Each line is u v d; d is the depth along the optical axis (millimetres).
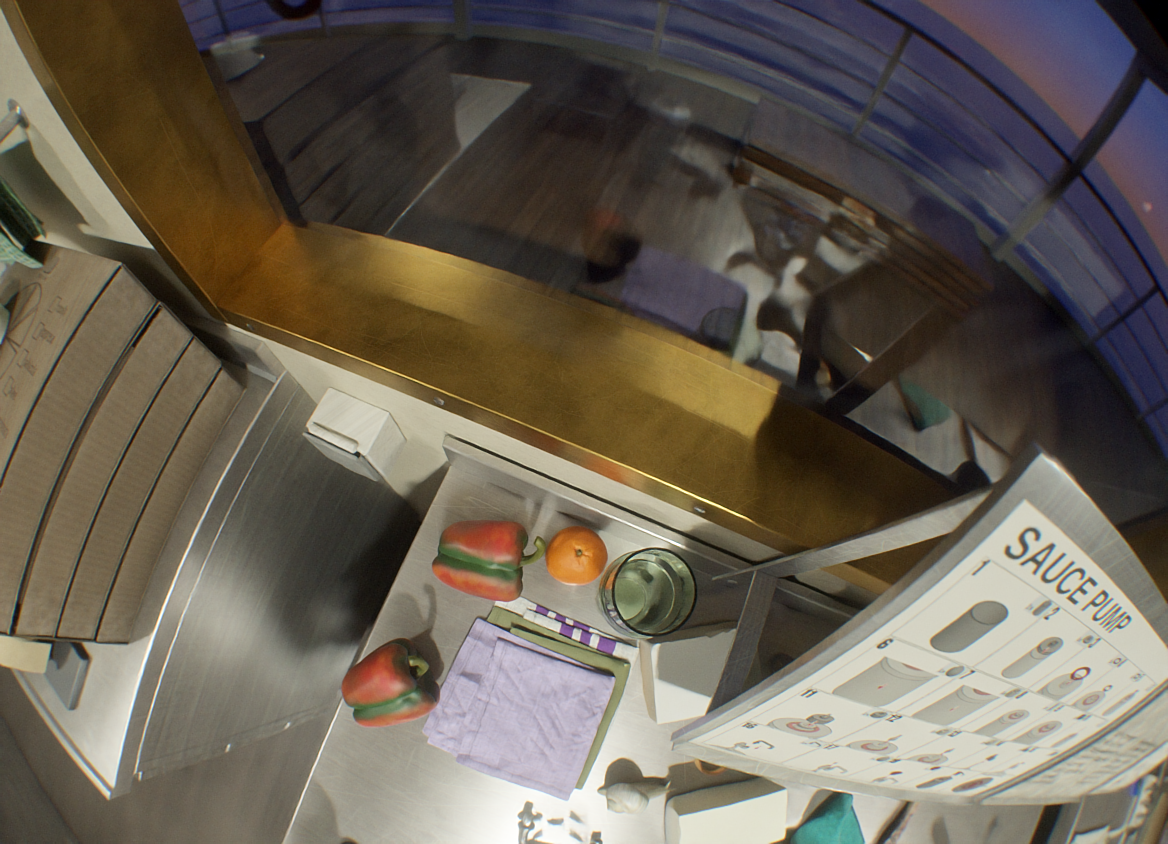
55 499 255
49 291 247
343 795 378
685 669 392
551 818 380
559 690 411
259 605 594
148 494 369
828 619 429
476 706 406
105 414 287
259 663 635
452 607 447
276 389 481
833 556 268
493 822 377
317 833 360
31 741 938
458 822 376
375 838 364
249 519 514
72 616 286
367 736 401
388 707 356
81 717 334
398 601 447
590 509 422
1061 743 170
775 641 439
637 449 316
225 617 515
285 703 769
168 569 406
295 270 365
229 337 429
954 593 143
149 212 237
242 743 633
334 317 347
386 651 369
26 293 251
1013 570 123
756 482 310
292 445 555
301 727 1131
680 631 433
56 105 115
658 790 377
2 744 808
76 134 145
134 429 328
